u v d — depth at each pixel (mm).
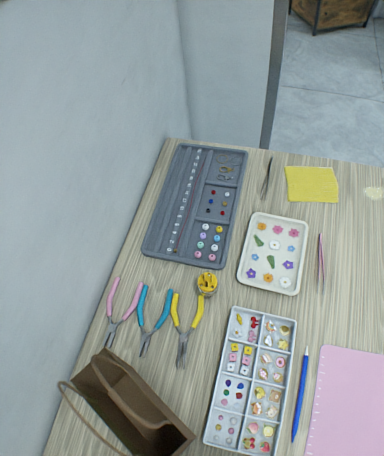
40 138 392
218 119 1000
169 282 631
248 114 955
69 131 445
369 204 676
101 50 479
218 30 768
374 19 2411
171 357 562
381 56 2153
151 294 622
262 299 598
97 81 487
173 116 867
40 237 427
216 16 739
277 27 720
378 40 2259
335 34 2325
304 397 510
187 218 695
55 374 519
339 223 661
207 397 525
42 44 356
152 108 717
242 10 709
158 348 571
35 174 396
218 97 934
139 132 673
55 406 532
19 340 418
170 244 659
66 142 444
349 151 1728
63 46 393
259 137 1016
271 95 882
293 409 503
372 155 1701
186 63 870
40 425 490
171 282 630
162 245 667
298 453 468
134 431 479
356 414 484
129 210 694
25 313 422
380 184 699
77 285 542
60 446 502
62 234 474
